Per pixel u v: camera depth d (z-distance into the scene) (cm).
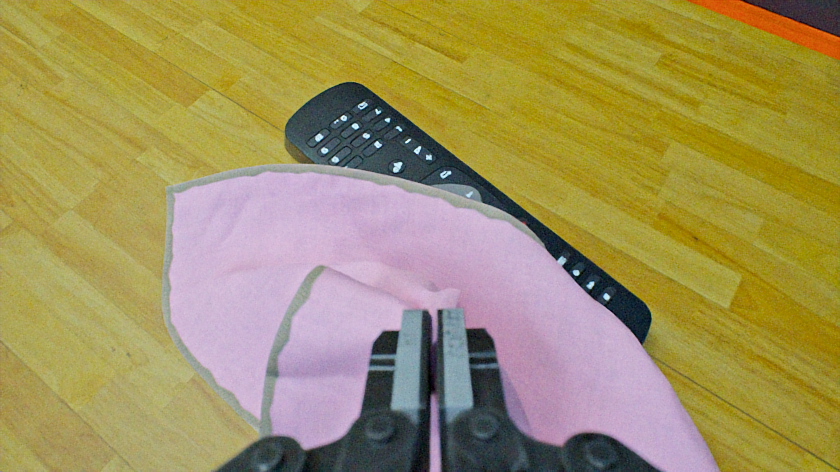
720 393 20.1
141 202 24.5
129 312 21.8
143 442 19.2
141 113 27.3
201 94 27.9
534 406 19.0
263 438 8.7
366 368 14.6
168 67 28.9
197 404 19.9
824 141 26.2
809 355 20.8
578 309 17.5
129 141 26.3
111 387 20.2
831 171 25.3
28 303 22.0
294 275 20.1
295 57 29.3
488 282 18.7
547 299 17.7
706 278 22.5
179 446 19.2
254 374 20.1
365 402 10.1
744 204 24.3
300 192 23.1
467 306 19.8
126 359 20.8
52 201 24.5
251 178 23.3
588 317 17.5
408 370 10.4
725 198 24.5
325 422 15.7
